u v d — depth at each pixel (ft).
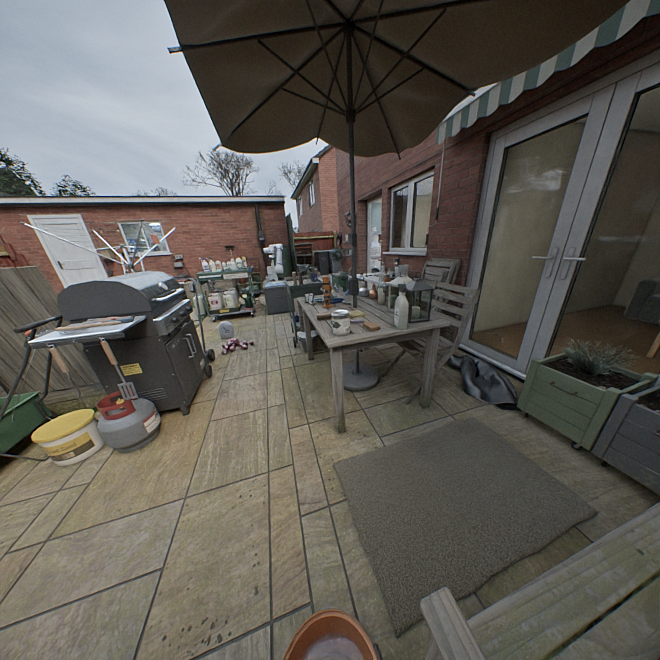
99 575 3.083
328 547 3.229
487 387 6.195
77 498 4.096
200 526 3.567
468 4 3.459
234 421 5.705
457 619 1.252
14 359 5.421
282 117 5.825
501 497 3.694
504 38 3.712
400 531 3.341
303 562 3.091
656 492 3.428
